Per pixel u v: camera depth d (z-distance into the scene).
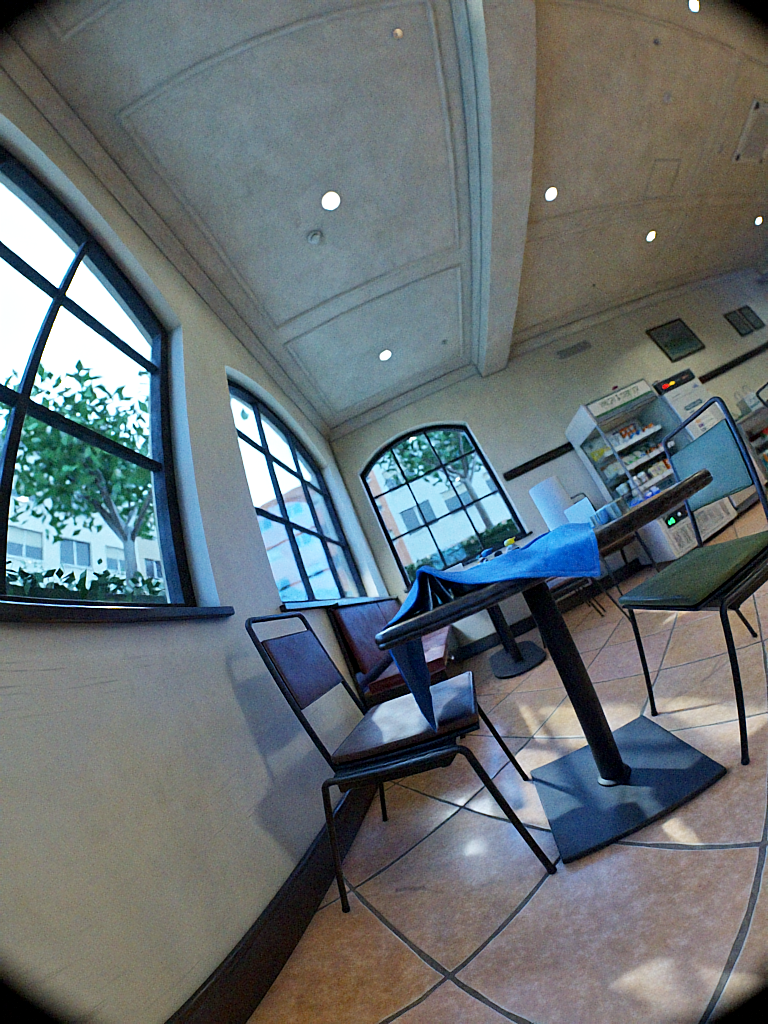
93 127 0.674
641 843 0.390
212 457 1.293
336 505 3.369
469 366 3.945
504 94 1.057
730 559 0.585
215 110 0.913
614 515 0.590
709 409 2.511
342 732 1.233
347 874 0.653
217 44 0.586
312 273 2.131
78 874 0.206
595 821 0.513
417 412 4.012
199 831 0.458
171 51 0.524
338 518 3.326
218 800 0.553
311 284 2.215
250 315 2.244
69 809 0.273
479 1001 0.177
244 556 1.219
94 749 0.383
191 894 0.335
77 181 0.733
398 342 3.163
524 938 0.292
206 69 0.690
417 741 0.627
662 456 2.989
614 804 0.533
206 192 1.314
